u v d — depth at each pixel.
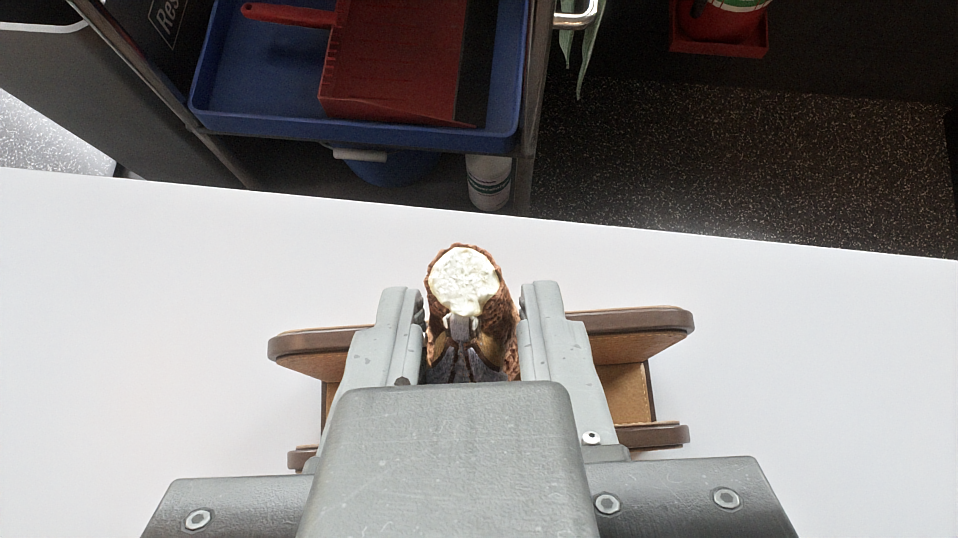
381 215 0.483
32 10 0.930
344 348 0.311
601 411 0.120
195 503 0.091
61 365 0.452
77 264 0.475
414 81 0.822
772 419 0.434
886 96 1.433
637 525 0.085
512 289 0.464
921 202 1.370
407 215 0.483
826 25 1.227
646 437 0.332
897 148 1.409
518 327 0.152
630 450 0.334
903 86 1.390
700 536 0.083
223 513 0.090
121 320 0.462
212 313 0.462
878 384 0.440
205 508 0.090
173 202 0.489
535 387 0.079
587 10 0.569
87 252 0.478
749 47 1.057
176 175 1.157
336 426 0.074
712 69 1.403
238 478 0.096
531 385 0.080
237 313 0.462
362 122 0.761
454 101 0.811
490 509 0.062
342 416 0.076
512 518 0.061
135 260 0.475
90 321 0.462
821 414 0.435
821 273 0.465
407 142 0.789
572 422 0.074
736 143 1.418
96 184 0.495
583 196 1.385
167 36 0.856
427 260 0.472
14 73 0.814
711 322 0.455
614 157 1.412
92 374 0.450
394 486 0.065
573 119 1.441
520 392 0.078
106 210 0.488
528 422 0.073
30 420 0.441
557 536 0.059
